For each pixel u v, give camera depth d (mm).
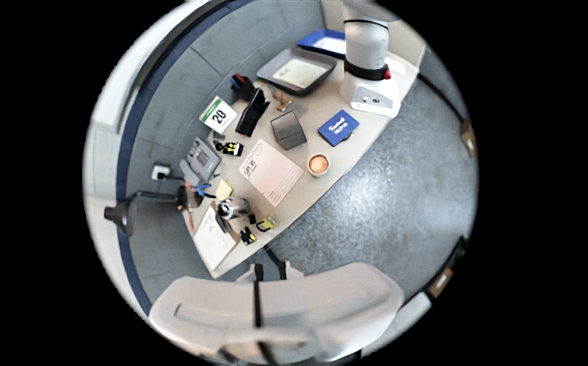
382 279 53
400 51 212
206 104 449
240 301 60
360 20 85
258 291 69
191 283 69
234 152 429
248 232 379
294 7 229
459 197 379
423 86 620
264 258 963
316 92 374
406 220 687
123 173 295
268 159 404
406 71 228
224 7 136
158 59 165
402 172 761
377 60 148
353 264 89
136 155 323
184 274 403
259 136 435
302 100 390
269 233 368
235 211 329
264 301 61
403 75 234
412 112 727
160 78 224
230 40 281
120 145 230
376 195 840
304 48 412
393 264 653
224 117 477
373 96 247
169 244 461
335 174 320
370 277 63
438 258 397
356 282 65
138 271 209
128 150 276
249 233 379
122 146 241
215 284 75
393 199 771
